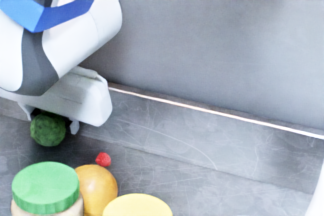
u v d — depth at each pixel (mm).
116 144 881
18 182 608
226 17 742
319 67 730
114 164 836
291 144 768
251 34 741
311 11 698
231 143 803
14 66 570
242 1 723
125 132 862
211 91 806
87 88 755
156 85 834
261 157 796
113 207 581
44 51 568
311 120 772
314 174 779
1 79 590
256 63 759
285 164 788
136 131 854
